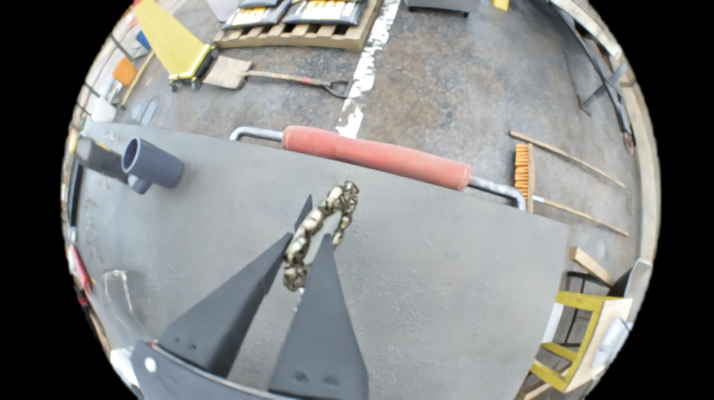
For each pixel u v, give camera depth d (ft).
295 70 4.506
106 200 1.153
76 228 1.150
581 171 3.816
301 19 4.096
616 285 1.859
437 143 4.052
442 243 1.003
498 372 0.853
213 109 4.460
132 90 5.088
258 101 4.404
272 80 4.491
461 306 0.944
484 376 0.856
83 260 1.066
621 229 3.439
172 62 3.764
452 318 0.936
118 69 4.136
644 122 2.802
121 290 1.006
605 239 3.464
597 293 3.231
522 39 4.577
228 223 1.062
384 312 0.959
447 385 0.863
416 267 0.990
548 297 0.911
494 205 1.021
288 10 4.479
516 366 0.848
